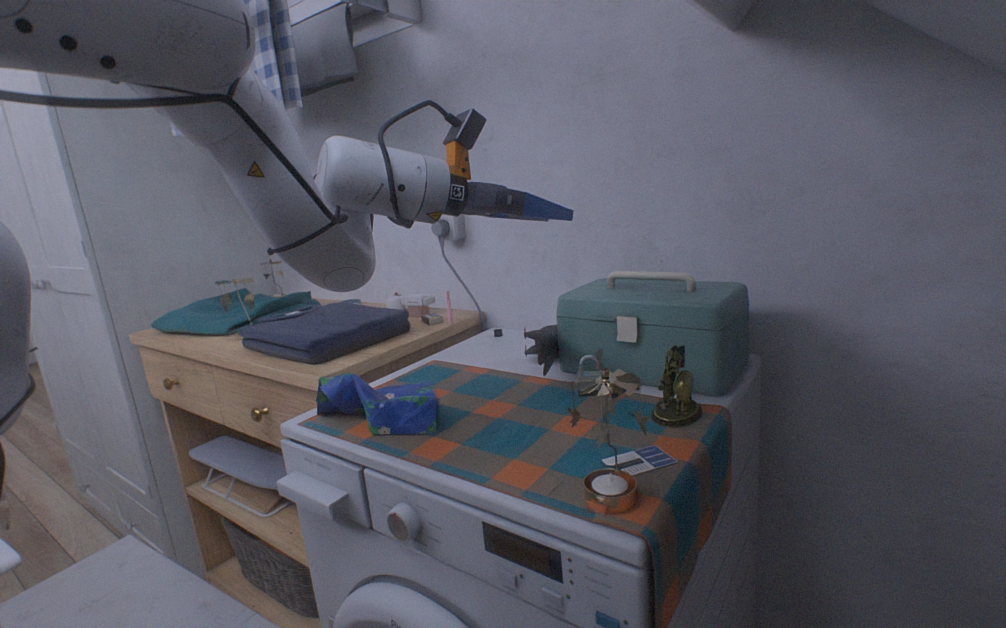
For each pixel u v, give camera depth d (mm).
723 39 862
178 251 1609
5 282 384
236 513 1415
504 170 1179
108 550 630
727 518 754
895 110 755
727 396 760
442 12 1179
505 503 558
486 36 1126
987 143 706
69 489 2419
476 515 586
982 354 761
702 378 762
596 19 978
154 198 1548
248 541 1467
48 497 2366
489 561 591
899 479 861
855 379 865
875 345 837
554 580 536
